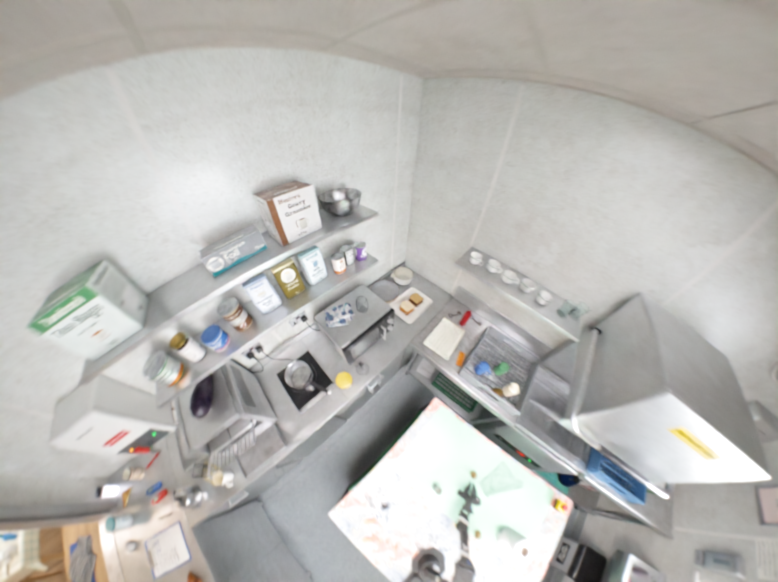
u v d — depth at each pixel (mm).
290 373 1095
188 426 568
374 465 1265
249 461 735
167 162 361
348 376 1137
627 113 347
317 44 396
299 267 1044
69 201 186
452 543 614
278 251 661
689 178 282
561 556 571
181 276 554
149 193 362
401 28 322
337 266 1008
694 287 385
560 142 600
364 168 975
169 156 357
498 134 776
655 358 350
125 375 475
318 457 1423
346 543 923
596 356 667
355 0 206
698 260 347
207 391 641
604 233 650
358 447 1520
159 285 508
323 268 980
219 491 610
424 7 223
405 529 683
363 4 220
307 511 1077
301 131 627
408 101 866
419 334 1439
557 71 363
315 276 959
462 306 1644
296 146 653
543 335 1205
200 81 296
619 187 511
